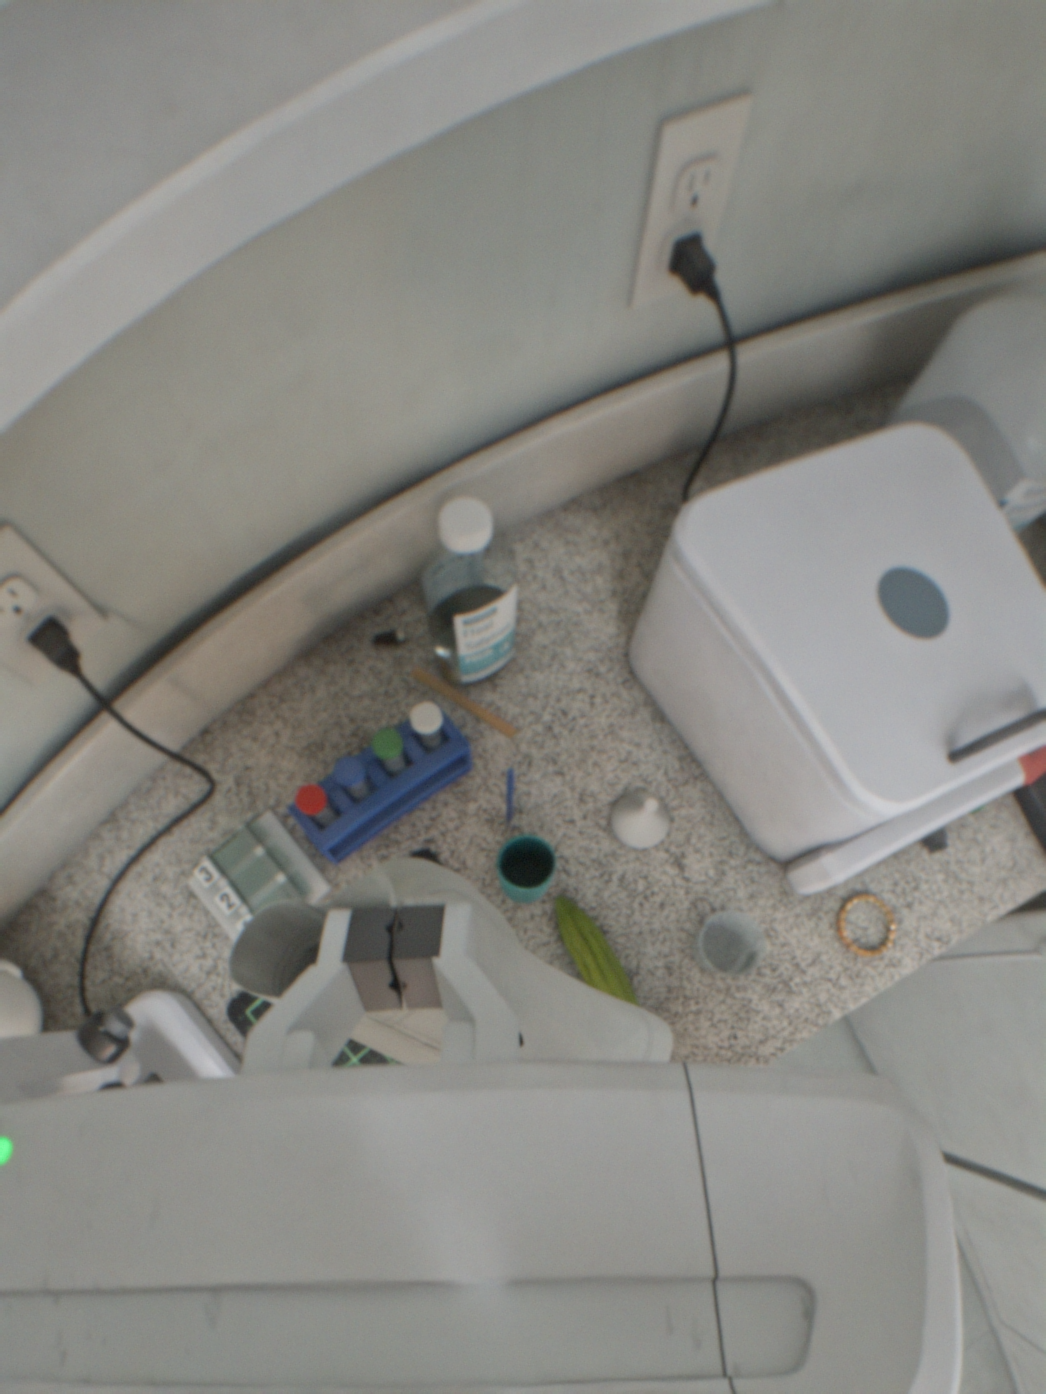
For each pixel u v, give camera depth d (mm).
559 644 452
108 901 479
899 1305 101
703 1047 625
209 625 330
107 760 381
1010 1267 1483
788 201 177
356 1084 105
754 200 173
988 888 590
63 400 143
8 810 354
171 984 523
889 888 581
